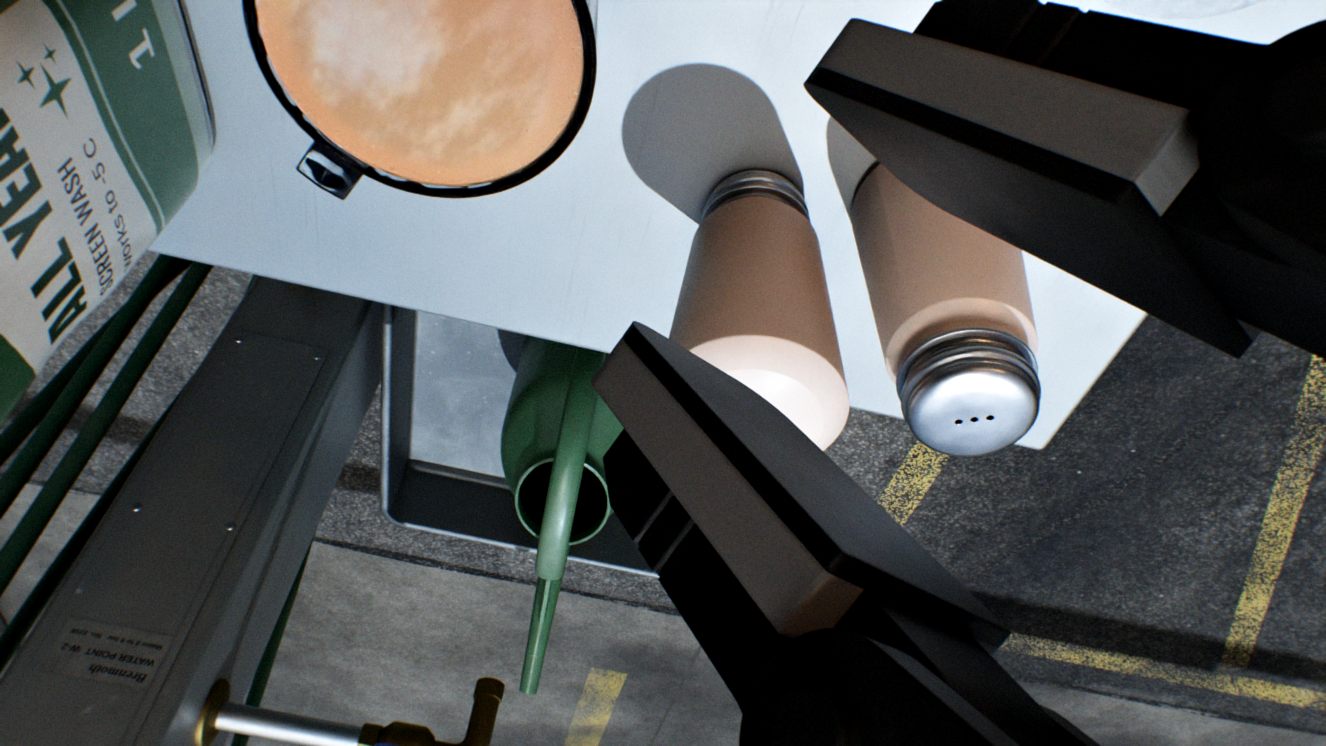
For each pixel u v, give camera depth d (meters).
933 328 0.270
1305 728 2.432
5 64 0.232
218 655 0.700
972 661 0.061
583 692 2.589
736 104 0.320
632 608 2.268
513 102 0.207
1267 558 1.946
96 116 0.266
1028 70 0.062
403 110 0.210
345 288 0.392
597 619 2.316
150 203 0.300
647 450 0.075
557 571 0.865
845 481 0.083
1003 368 0.252
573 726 2.744
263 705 2.824
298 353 0.874
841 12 0.295
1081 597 2.095
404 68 0.203
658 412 0.076
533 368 0.922
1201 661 2.243
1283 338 0.060
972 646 0.065
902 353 0.279
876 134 0.081
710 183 0.343
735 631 0.066
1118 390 1.649
